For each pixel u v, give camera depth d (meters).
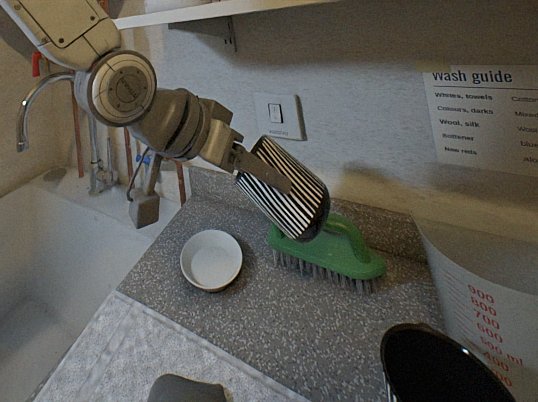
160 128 0.239
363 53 0.444
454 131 0.382
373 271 0.355
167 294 0.392
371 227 0.423
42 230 0.766
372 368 0.285
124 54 0.231
